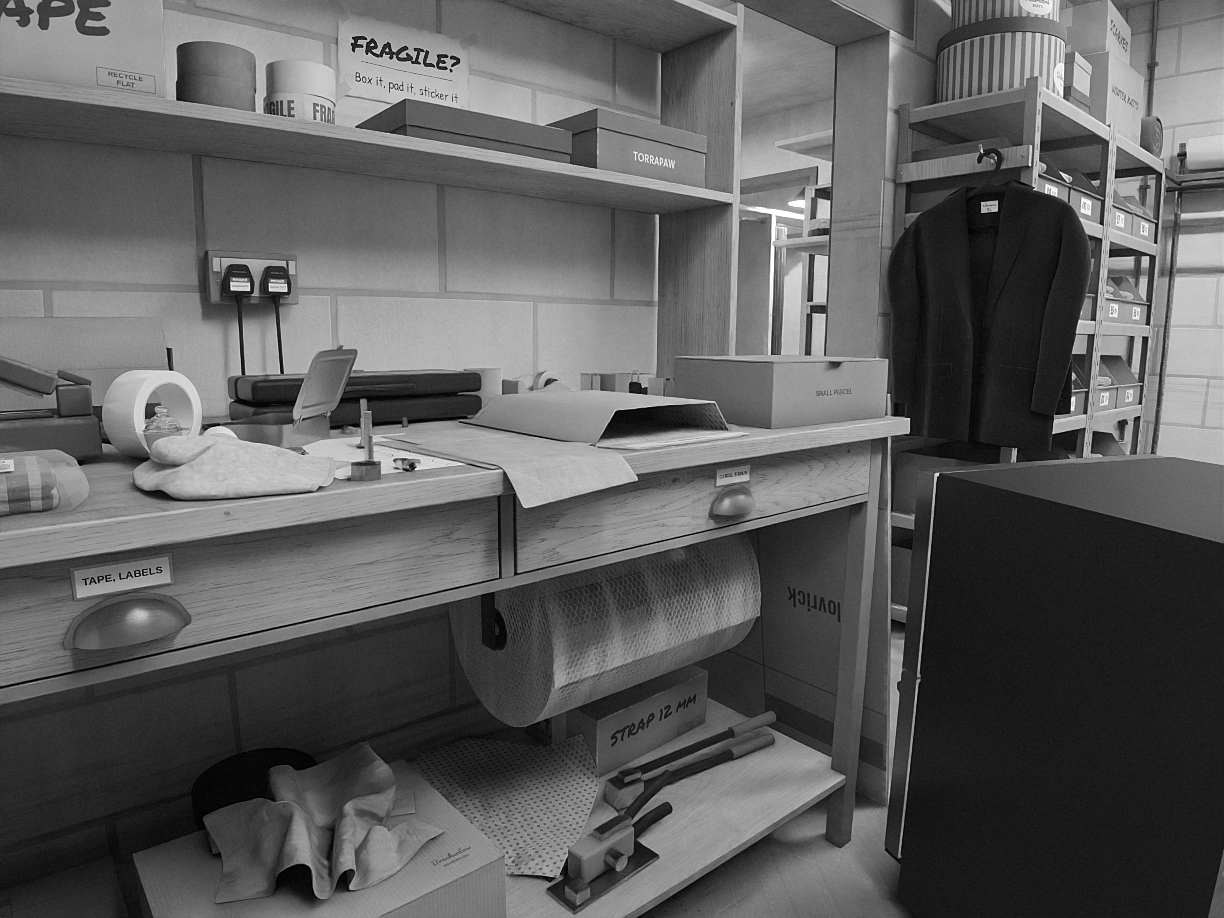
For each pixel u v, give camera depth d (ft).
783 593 5.835
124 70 3.087
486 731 5.692
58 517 2.008
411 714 5.262
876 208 8.246
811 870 4.849
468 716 5.570
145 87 3.149
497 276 5.262
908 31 8.102
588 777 4.930
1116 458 4.616
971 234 7.467
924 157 8.080
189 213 3.995
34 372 2.717
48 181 3.565
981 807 3.823
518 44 5.122
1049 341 6.873
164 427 2.700
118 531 2.022
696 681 5.528
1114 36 8.845
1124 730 3.057
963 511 3.893
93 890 3.600
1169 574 2.862
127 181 3.785
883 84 8.018
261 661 4.554
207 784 3.959
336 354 3.299
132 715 4.111
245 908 3.040
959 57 7.684
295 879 3.227
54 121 3.206
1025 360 7.090
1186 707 2.804
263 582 2.403
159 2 3.137
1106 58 8.517
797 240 9.477
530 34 5.171
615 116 4.739
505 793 4.766
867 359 4.493
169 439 2.413
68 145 3.597
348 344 4.652
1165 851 2.880
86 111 3.079
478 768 5.041
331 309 4.563
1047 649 3.422
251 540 2.363
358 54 4.439
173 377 2.942
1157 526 2.912
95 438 2.804
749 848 5.075
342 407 3.879
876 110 8.116
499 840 4.306
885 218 8.249
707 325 5.788
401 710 5.207
